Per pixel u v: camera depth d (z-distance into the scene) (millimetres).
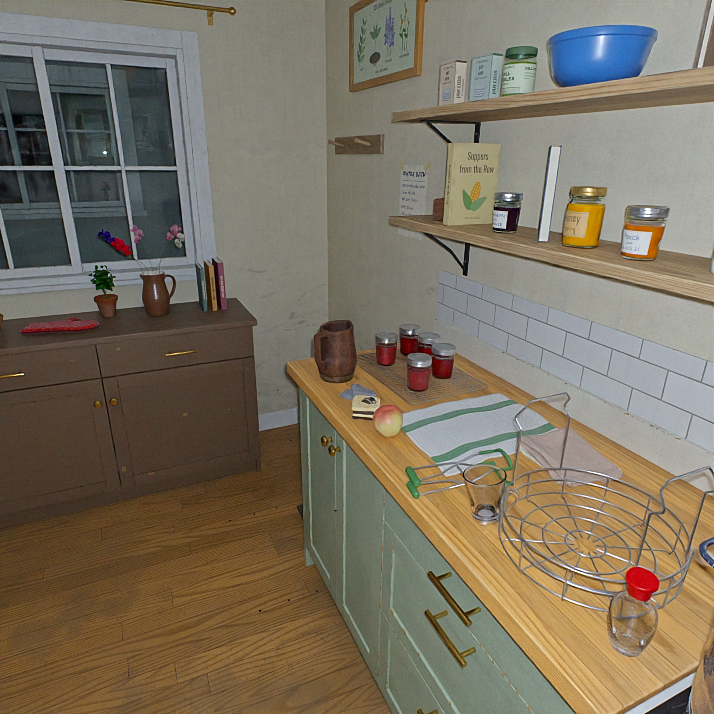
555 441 1279
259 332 2984
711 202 1045
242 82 2519
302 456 1949
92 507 2476
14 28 2096
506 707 951
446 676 1151
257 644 1793
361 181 2469
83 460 2352
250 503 2521
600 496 1108
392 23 2010
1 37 2098
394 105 2100
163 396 2409
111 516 2420
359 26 2253
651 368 1212
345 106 2512
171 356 2355
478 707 1043
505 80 1262
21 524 2361
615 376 1306
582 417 1408
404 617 1315
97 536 2292
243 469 2756
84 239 4219
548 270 1469
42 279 2440
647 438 1234
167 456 2516
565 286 1421
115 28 2233
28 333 2201
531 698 865
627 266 962
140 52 2312
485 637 968
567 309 1426
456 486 1098
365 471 1416
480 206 1548
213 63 2441
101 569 2110
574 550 934
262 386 3106
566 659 745
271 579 2069
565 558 934
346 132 2543
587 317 1367
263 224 2789
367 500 1433
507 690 927
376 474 1228
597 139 1264
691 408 1137
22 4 2091
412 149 2024
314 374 1714
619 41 993
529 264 1534
